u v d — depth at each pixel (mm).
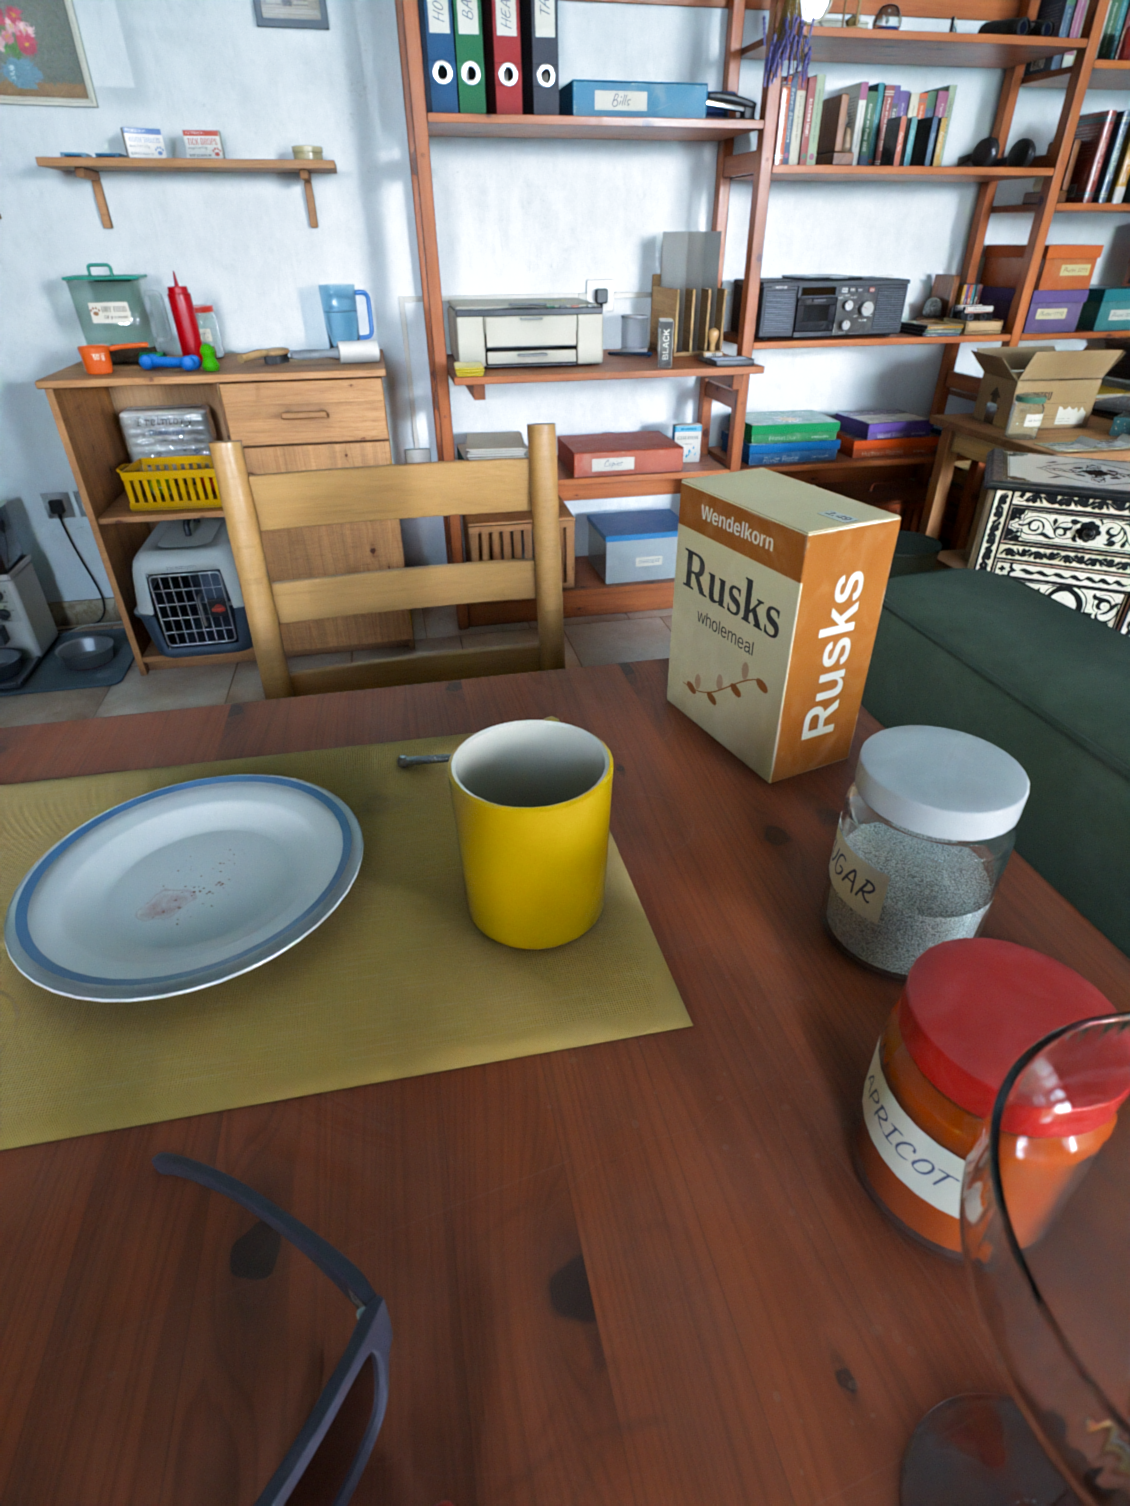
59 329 2176
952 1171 258
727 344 2572
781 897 441
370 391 2004
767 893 443
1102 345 2849
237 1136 325
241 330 2267
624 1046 360
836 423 2481
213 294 2209
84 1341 265
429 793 520
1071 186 2304
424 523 2666
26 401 2247
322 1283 279
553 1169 313
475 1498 231
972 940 286
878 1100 283
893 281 2299
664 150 2257
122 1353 262
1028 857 562
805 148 2054
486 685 650
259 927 403
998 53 2119
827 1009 377
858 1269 282
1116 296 2435
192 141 1951
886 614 714
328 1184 308
